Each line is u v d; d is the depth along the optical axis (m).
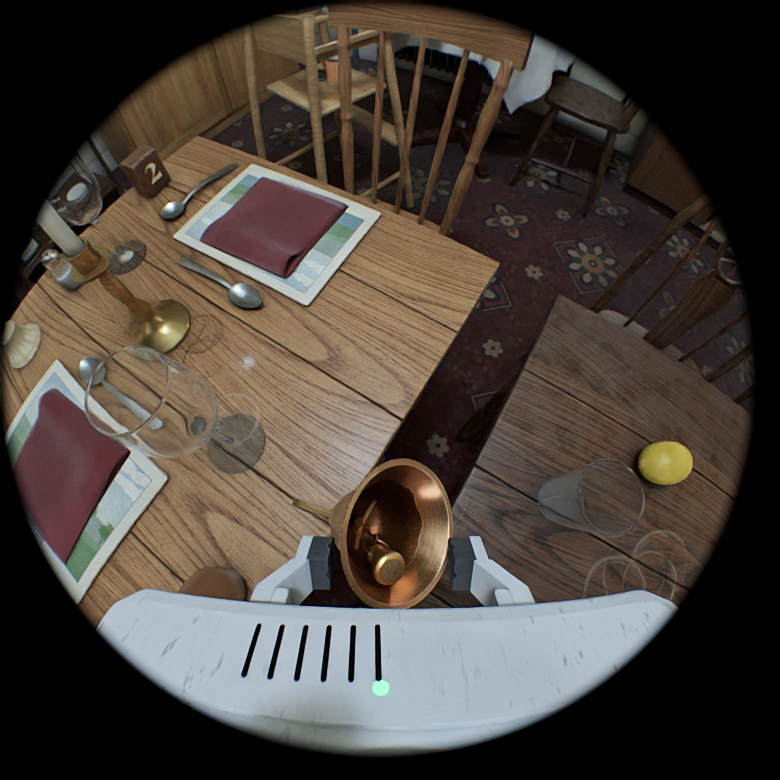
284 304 0.473
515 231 1.500
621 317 0.800
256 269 0.490
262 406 0.417
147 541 0.355
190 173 0.588
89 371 0.432
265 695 0.074
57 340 0.454
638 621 0.087
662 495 0.374
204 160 0.602
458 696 0.074
